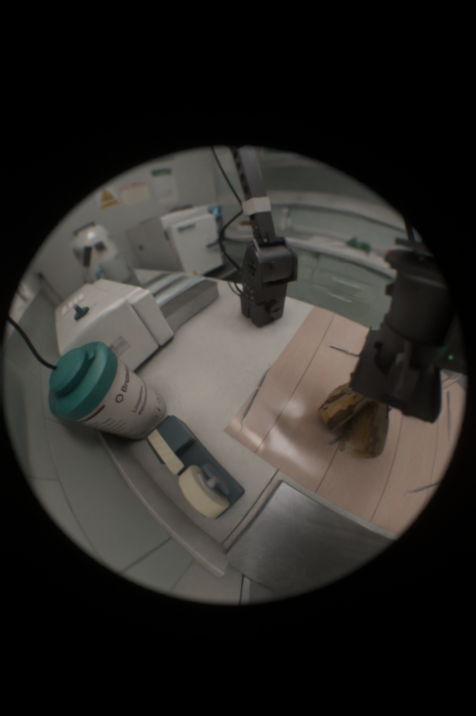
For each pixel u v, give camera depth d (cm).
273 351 33.7
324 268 89.4
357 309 94.9
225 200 105.9
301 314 39.8
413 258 5.8
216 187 99.5
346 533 13.3
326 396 26.6
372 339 15.6
